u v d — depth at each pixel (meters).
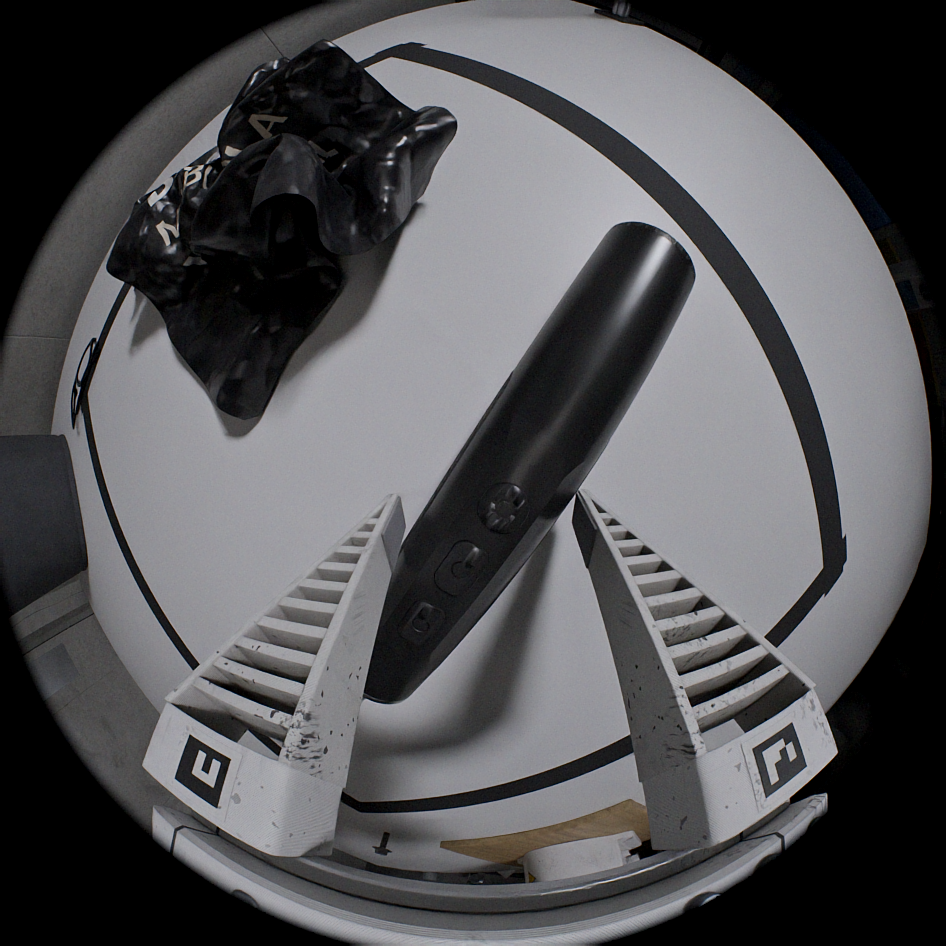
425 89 0.112
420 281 0.138
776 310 0.120
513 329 0.138
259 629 0.064
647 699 0.054
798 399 0.126
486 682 0.164
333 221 0.098
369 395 0.147
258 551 0.164
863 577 0.132
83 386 0.168
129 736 0.297
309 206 0.134
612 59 0.085
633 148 0.112
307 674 0.058
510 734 0.170
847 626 0.140
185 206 0.079
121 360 0.159
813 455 0.129
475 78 0.107
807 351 0.121
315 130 0.090
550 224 0.128
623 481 0.143
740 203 0.109
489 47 0.094
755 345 0.126
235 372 0.128
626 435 0.140
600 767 0.173
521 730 0.169
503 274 0.134
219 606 0.176
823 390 0.122
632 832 0.180
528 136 0.118
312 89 0.061
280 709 0.057
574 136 0.115
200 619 0.182
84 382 0.168
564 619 0.155
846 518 0.130
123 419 0.166
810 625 0.144
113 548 0.192
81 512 0.200
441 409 0.145
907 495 0.111
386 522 0.110
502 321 0.138
